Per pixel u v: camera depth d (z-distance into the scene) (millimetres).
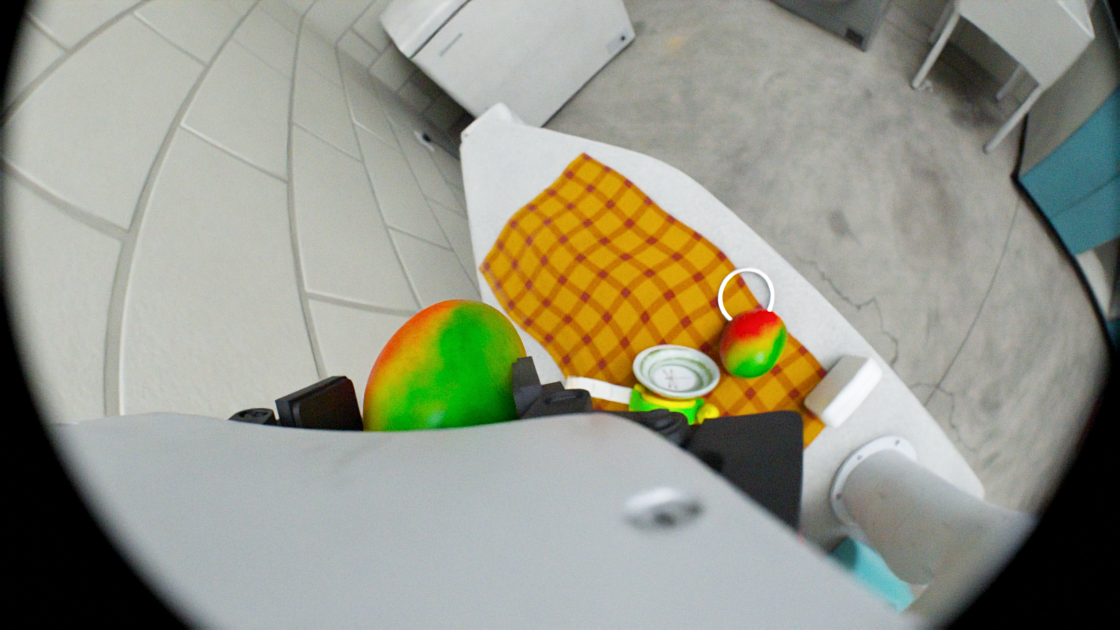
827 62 1248
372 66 1496
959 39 868
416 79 1708
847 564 135
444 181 1229
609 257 458
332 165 611
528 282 492
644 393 333
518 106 1530
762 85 1353
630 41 1741
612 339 415
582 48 1531
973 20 512
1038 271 448
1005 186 655
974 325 608
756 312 316
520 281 497
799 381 304
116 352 76
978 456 360
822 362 300
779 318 302
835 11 1151
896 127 1017
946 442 167
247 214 317
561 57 1493
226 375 168
